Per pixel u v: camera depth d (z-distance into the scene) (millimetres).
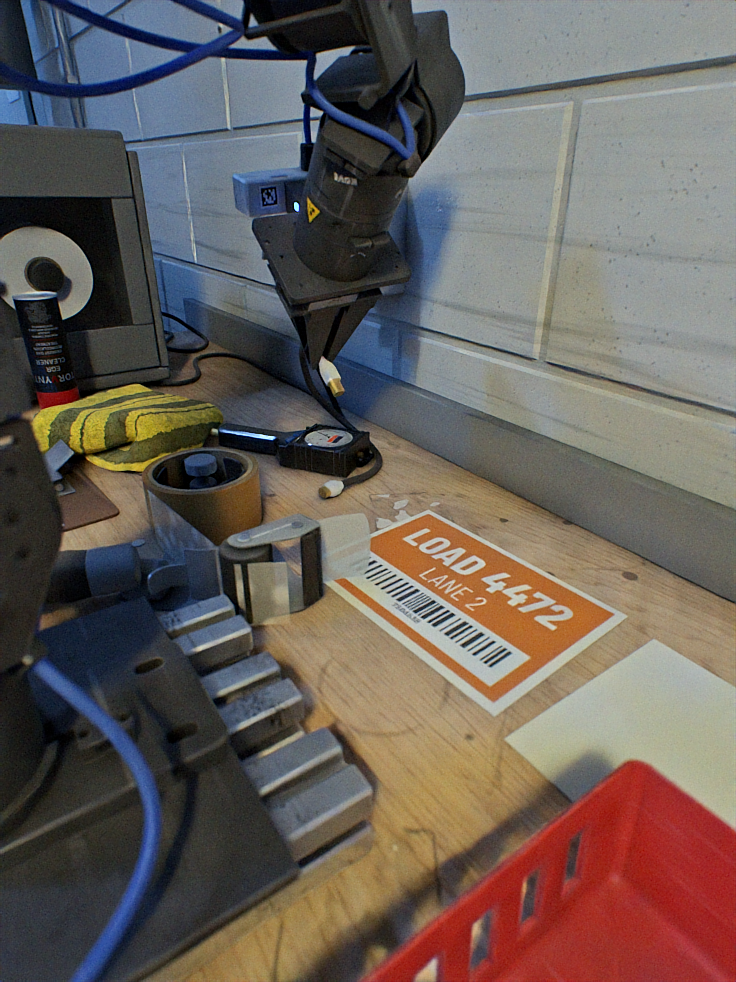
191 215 1086
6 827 214
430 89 385
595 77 437
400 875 260
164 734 254
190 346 1077
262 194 450
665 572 462
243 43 802
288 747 267
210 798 239
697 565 442
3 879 212
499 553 480
